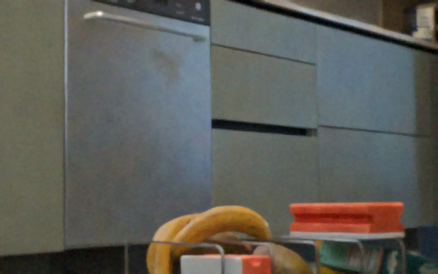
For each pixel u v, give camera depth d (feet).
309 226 3.998
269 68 10.004
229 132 9.388
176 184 8.705
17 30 7.316
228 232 4.092
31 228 7.315
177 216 8.691
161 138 8.576
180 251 3.862
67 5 7.748
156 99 8.552
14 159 7.221
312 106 10.636
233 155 9.418
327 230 3.907
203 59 9.125
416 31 13.346
